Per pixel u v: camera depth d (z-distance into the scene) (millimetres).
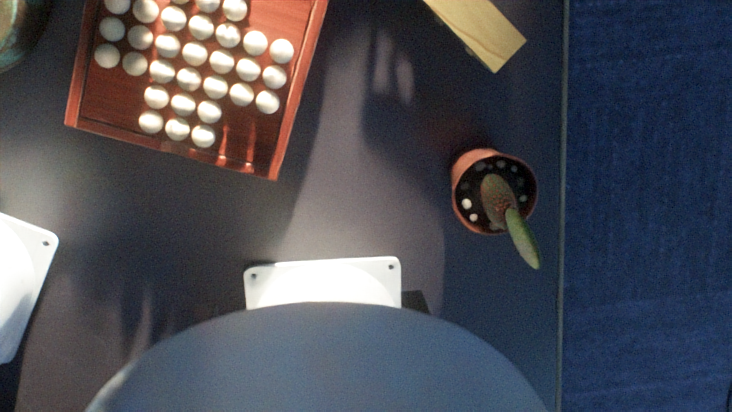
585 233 1579
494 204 464
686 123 1500
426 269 571
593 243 1590
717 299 1674
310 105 512
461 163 506
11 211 524
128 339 572
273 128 489
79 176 518
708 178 1553
